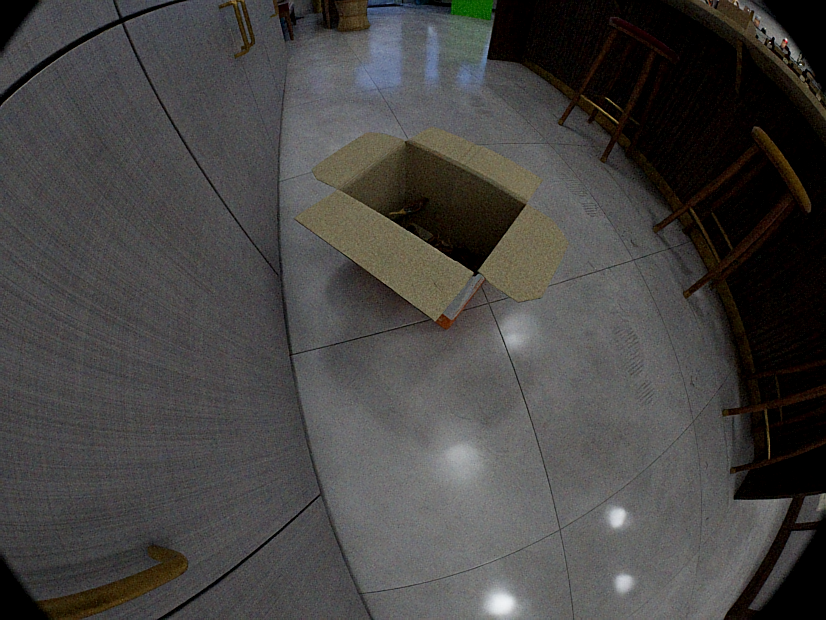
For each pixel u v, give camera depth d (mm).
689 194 704
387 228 405
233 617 86
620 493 442
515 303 646
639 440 493
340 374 581
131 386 123
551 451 507
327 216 407
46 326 60
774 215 221
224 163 347
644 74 493
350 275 674
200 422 191
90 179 94
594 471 477
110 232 121
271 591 149
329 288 660
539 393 560
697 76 360
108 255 119
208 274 273
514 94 1113
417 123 942
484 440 525
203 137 274
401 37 1571
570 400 550
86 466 61
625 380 560
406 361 593
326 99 1052
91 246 102
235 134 396
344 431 534
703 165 568
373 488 487
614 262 700
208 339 246
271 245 548
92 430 77
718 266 489
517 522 445
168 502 111
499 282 373
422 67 1226
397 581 394
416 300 345
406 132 914
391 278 358
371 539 439
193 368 207
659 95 614
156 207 181
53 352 62
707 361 559
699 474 409
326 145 888
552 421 534
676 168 722
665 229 777
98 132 90
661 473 443
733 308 585
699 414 492
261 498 232
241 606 103
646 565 318
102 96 80
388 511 467
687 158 642
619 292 660
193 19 173
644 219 787
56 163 57
